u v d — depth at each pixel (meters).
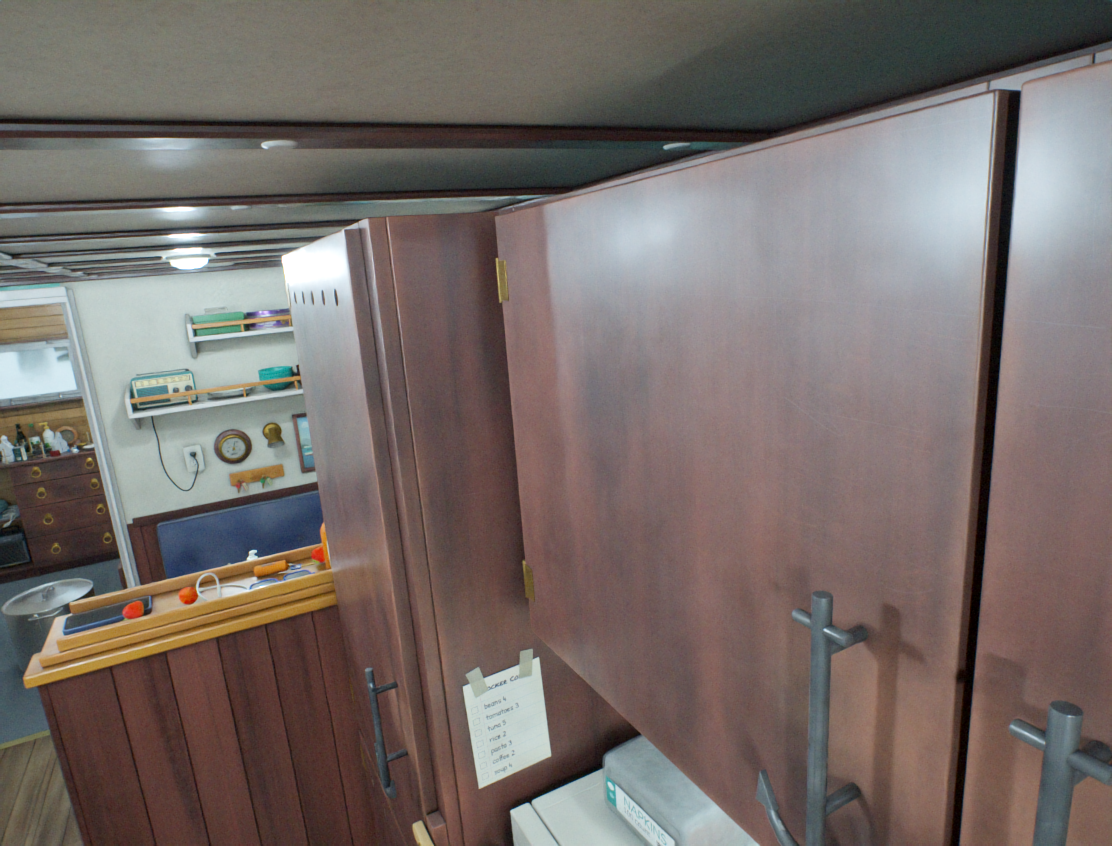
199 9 0.303
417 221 0.736
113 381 2.868
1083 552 0.281
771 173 0.393
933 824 0.370
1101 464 0.270
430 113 0.534
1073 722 0.261
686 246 0.470
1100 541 0.275
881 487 0.364
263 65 0.386
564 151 0.765
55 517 4.753
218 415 3.078
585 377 0.625
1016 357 0.292
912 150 0.316
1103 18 0.421
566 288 0.627
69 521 4.796
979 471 0.321
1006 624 0.315
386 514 0.819
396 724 0.988
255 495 3.204
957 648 0.340
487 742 0.891
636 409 0.560
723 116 0.637
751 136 0.720
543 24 0.358
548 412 0.704
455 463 0.805
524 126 0.609
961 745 0.358
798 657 0.441
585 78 0.469
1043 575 0.297
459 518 0.820
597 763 0.988
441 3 0.319
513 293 0.729
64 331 4.949
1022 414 0.293
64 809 2.538
